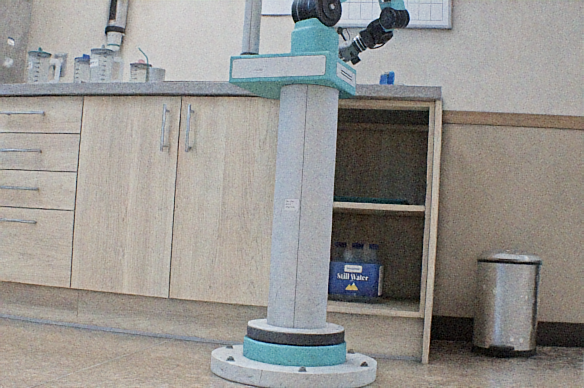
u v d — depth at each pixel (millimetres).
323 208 2043
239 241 2493
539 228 2871
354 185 3024
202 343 2523
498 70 2944
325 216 2049
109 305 2656
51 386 1672
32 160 2689
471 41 2975
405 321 2420
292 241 2023
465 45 2979
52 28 3411
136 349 2298
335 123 2085
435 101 2377
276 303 2036
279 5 3163
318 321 2034
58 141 2669
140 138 2595
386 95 2372
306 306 2014
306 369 1901
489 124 2935
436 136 2368
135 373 1919
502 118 2924
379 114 2733
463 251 2934
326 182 2051
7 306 2753
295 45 2106
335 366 1968
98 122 2636
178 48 3258
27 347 2153
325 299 2062
